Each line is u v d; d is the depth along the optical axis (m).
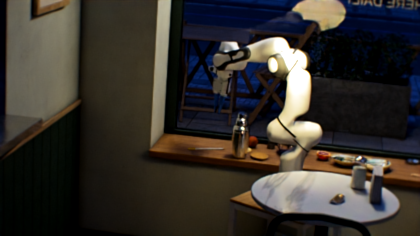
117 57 4.333
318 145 4.589
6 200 3.539
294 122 3.952
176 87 4.644
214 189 4.411
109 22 4.296
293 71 3.877
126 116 4.399
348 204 3.364
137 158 4.443
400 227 4.289
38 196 3.927
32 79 3.728
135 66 4.327
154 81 4.342
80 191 4.543
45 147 3.953
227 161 4.329
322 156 4.390
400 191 4.246
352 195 3.471
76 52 4.301
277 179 3.608
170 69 4.625
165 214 4.491
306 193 3.459
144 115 4.381
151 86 4.338
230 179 4.383
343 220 2.741
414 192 4.234
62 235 4.347
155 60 4.313
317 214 2.750
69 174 4.359
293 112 3.894
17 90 3.568
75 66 4.310
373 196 3.382
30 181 3.801
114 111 4.404
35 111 3.808
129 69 4.337
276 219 2.786
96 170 4.499
